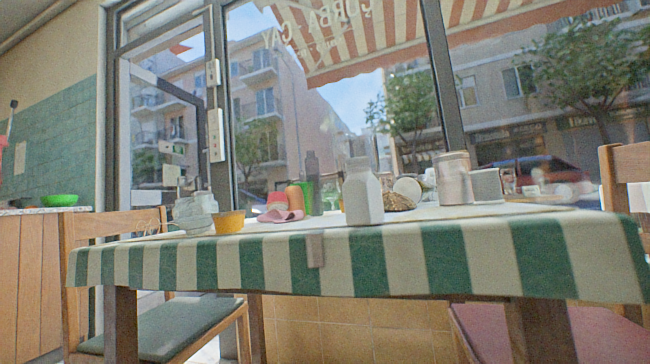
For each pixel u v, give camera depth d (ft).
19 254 4.539
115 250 1.581
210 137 4.827
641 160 1.799
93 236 2.836
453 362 3.107
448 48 3.541
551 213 0.905
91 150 6.120
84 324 5.324
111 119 6.255
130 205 6.194
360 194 1.124
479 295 1.013
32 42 7.826
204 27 5.279
